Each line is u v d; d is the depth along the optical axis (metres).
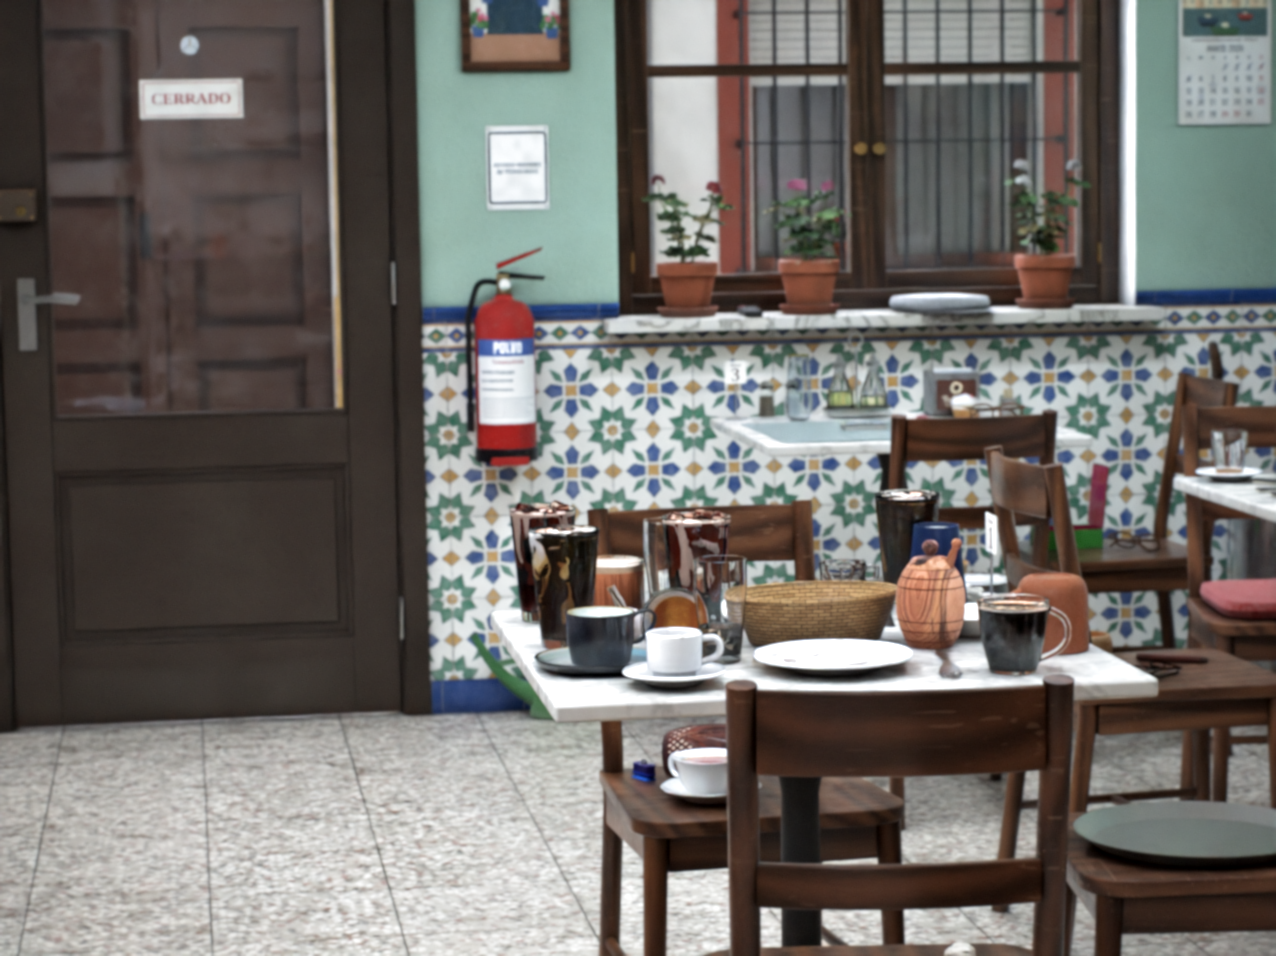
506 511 7.232
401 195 7.099
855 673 3.461
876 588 3.756
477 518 7.223
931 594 3.621
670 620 3.632
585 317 7.213
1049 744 2.930
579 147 7.167
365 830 6.008
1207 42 7.373
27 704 7.101
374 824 6.061
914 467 7.377
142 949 5.126
